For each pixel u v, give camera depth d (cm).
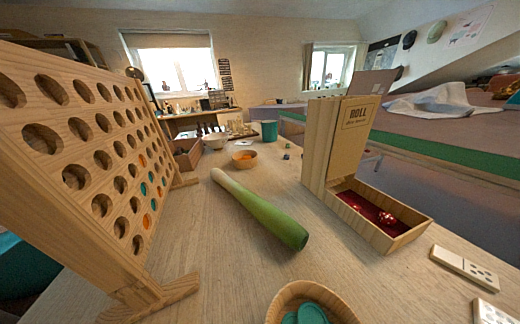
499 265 16.8
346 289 16.0
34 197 7.8
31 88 9.1
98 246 10.4
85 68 14.1
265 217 22.0
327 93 326.5
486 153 22.6
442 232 20.9
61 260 9.8
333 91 328.9
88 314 15.9
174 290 16.4
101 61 196.0
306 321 13.0
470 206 107.6
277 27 240.3
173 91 249.9
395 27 243.0
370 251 19.4
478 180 24.4
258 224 24.8
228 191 31.9
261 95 283.0
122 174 15.5
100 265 11.1
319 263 18.6
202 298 16.3
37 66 9.8
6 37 149.1
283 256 19.7
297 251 18.6
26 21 163.9
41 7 162.8
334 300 13.3
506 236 86.2
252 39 237.2
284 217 20.9
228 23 218.7
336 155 24.1
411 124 39.3
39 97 9.4
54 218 8.6
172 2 178.0
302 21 247.5
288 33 249.2
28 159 7.6
